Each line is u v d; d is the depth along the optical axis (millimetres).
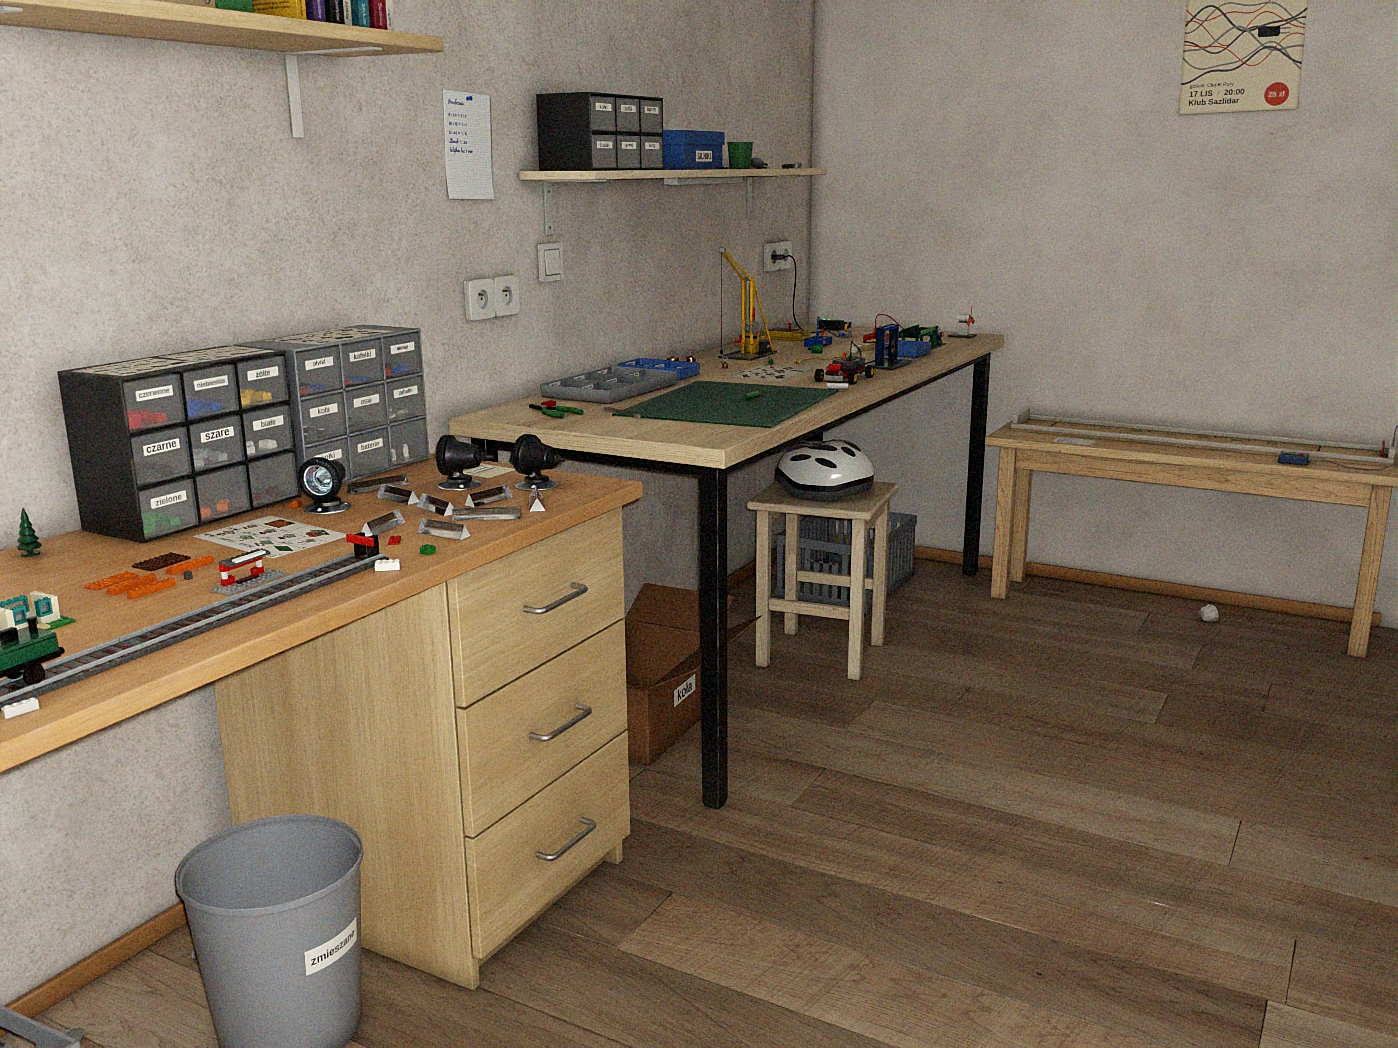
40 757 1876
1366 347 3327
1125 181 3518
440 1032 1872
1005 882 2253
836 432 4159
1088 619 3549
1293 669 3190
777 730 2866
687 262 3362
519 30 2622
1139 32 3404
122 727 1995
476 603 1807
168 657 1365
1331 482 3203
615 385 2791
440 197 2479
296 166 2152
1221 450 3384
